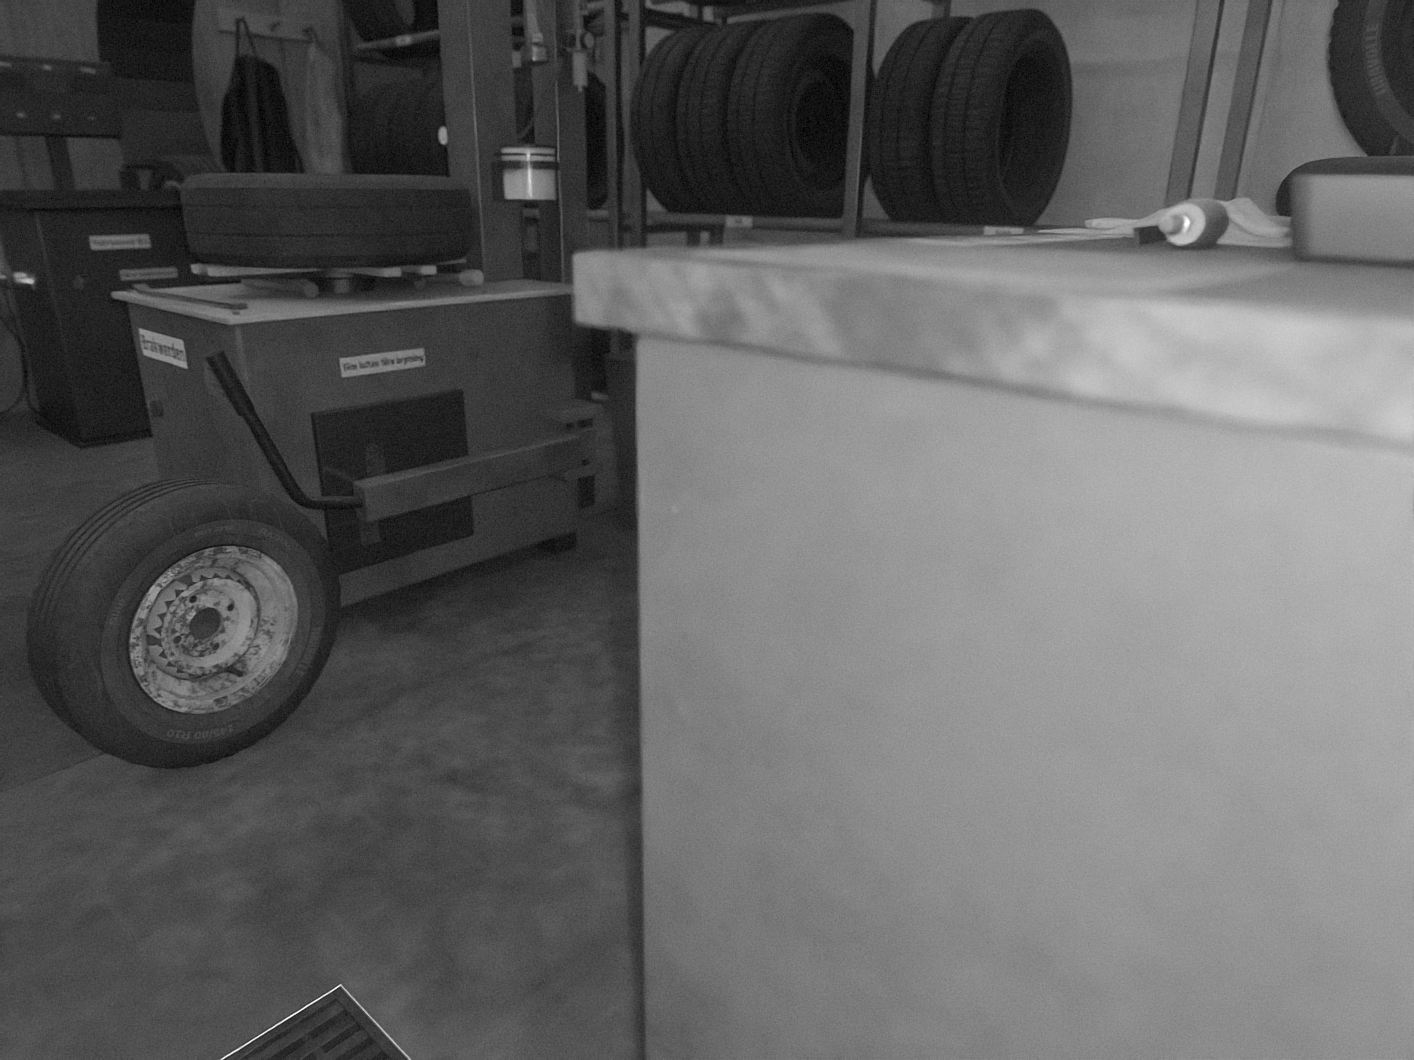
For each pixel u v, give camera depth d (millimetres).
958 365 373
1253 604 330
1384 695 310
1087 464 358
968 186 2630
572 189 2515
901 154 2699
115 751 1415
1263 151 2672
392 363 1987
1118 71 2871
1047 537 376
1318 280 416
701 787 566
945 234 2794
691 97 3115
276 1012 1095
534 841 1399
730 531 494
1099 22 2870
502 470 2090
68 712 1355
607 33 3391
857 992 520
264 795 1491
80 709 1354
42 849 1354
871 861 487
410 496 1924
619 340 3772
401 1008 1106
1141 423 341
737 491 484
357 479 1965
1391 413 281
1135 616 360
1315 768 330
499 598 2231
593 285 502
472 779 1544
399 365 2001
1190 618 347
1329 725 324
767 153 2986
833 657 469
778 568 478
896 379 404
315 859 1350
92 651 1341
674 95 3200
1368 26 1527
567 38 2322
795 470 455
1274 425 303
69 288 3290
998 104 2520
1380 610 304
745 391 463
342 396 1919
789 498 462
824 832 505
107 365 3443
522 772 1565
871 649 451
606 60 3428
